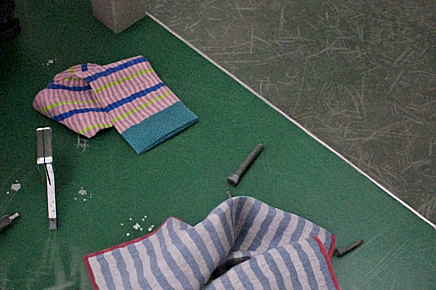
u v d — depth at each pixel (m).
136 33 0.958
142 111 0.885
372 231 0.797
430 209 1.726
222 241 0.752
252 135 0.868
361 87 1.923
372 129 1.852
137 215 0.815
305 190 0.827
